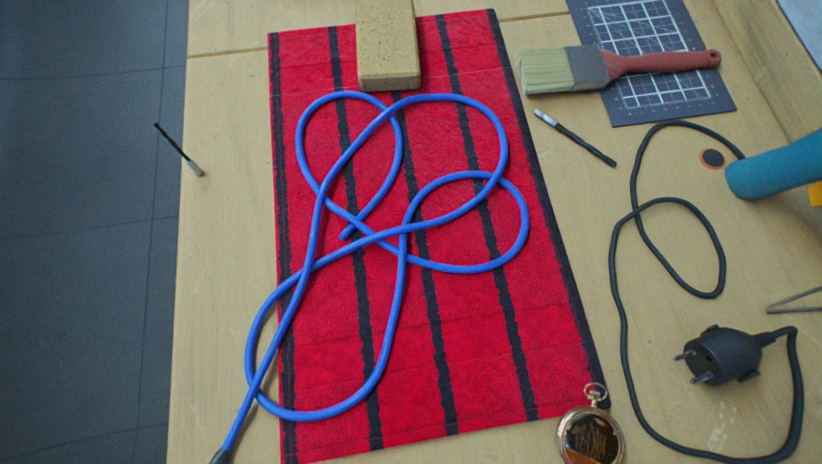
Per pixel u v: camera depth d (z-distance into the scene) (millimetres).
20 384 1222
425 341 373
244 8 518
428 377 362
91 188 1440
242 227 416
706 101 466
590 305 389
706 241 411
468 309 383
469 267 390
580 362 367
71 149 1493
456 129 452
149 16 1713
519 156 440
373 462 343
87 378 1224
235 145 449
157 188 1440
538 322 379
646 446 348
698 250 408
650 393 362
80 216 1403
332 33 498
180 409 357
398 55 453
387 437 346
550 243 406
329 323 378
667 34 500
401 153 435
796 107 438
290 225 412
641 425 353
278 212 417
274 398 360
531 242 406
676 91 471
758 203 425
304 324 378
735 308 388
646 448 347
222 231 414
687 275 399
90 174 1458
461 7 519
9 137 1507
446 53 488
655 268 401
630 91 471
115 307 1296
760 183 396
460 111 460
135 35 1678
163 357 1244
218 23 509
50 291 1314
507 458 345
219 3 521
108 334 1268
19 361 1243
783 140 451
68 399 1205
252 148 448
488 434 351
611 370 369
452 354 369
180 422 354
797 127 439
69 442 1169
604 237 412
